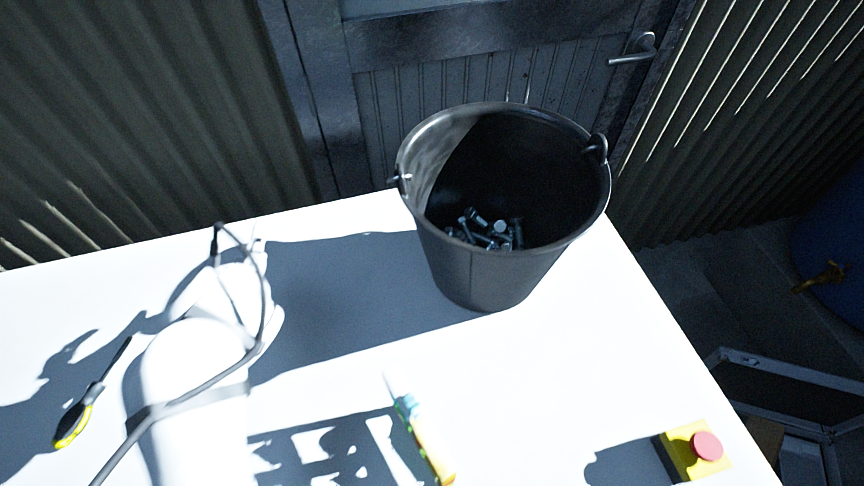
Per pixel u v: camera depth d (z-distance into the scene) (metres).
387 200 0.918
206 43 0.701
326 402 0.675
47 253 1.009
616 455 0.624
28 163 0.812
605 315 0.755
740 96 1.146
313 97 0.833
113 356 0.723
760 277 1.450
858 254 1.144
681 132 1.199
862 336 1.234
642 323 0.745
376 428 0.651
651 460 0.620
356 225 0.880
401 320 0.755
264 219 0.577
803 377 1.107
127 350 0.729
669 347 0.719
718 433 0.639
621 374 0.694
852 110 1.336
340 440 0.642
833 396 1.153
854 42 1.098
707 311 1.616
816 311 1.284
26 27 0.619
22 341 0.740
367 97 0.875
